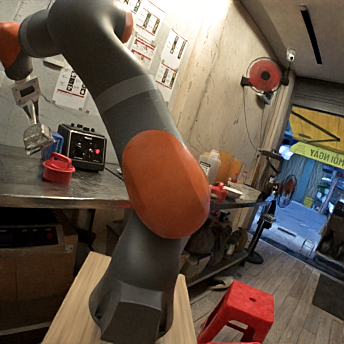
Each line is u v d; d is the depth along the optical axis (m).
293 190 2.245
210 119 2.226
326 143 4.123
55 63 1.043
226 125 2.473
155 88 0.399
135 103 0.370
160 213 0.349
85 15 0.302
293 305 1.642
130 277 0.424
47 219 0.770
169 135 0.372
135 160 0.360
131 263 0.434
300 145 4.668
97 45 0.327
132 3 1.208
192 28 1.642
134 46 1.358
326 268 2.699
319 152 4.346
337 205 2.828
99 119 1.390
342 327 1.349
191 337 0.477
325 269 2.652
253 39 2.314
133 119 0.369
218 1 1.571
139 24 1.311
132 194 0.375
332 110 2.818
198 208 0.361
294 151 4.761
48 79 1.063
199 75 1.734
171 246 0.485
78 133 1.009
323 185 9.624
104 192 0.843
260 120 3.082
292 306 1.624
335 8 1.310
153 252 0.457
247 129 2.871
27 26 0.391
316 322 1.414
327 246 2.826
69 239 0.888
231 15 1.907
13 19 0.788
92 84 0.370
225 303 0.907
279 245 3.238
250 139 3.030
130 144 0.366
